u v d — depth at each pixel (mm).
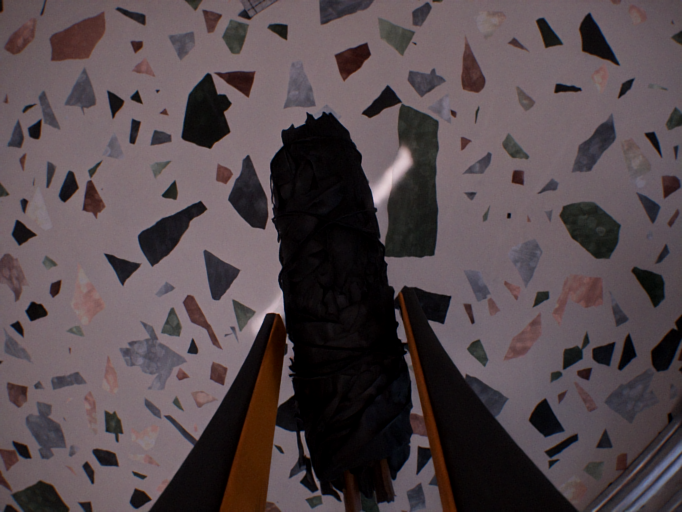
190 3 219
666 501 249
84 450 261
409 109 222
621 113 216
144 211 236
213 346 245
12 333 252
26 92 229
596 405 241
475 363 240
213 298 241
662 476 226
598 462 246
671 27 207
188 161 231
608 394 239
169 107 227
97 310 246
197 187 233
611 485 246
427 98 221
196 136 229
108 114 229
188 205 235
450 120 222
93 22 222
